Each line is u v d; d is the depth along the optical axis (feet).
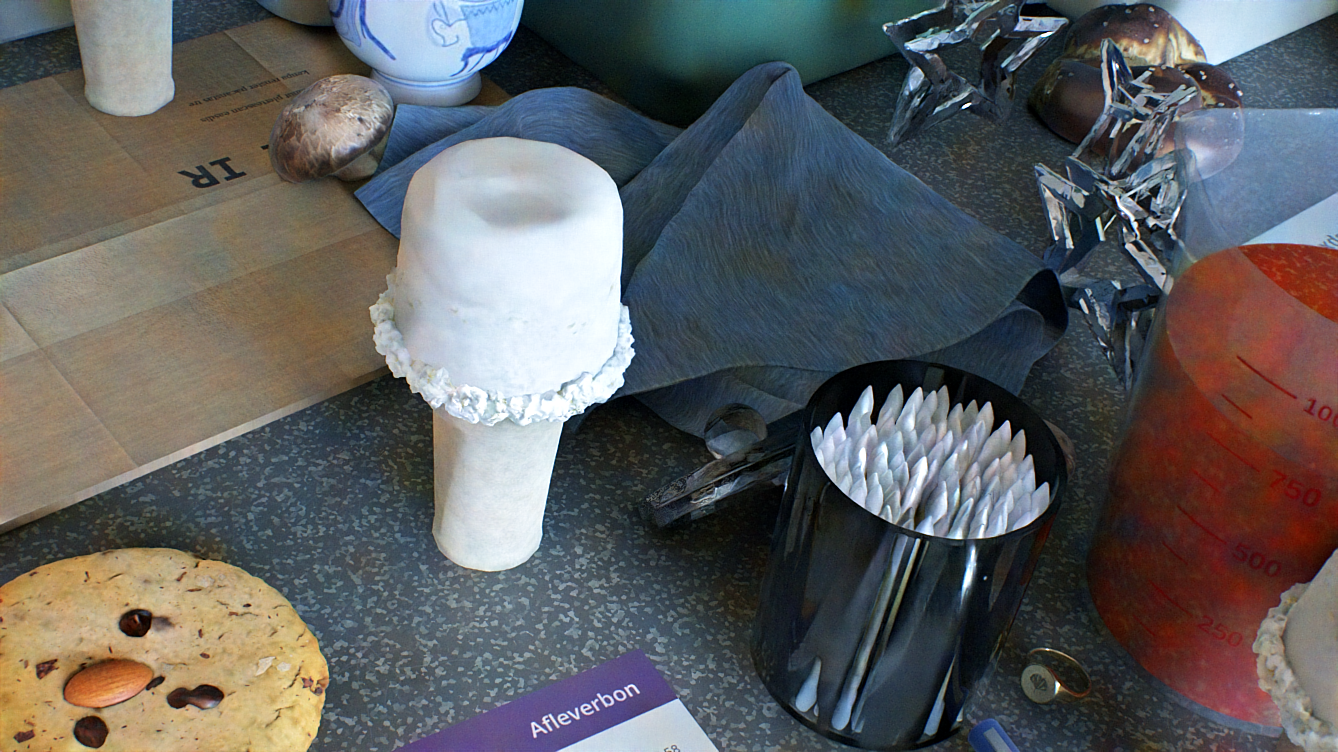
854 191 2.154
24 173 1.995
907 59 2.276
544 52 2.395
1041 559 1.753
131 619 1.472
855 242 2.094
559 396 1.440
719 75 2.243
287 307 1.874
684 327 1.863
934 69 2.234
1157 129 2.186
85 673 1.419
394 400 1.806
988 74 2.367
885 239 2.099
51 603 1.484
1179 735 1.599
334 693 1.505
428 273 1.385
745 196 2.057
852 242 2.094
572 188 1.410
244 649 1.471
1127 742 1.584
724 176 2.060
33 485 1.624
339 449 1.739
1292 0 2.658
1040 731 1.580
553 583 1.639
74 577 1.509
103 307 1.833
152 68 2.082
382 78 2.188
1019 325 2.035
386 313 1.468
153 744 1.382
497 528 1.599
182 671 1.443
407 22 2.058
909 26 2.238
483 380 1.420
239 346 1.815
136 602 1.494
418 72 2.118
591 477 1.757
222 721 1.410
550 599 1.623
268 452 1.722
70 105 2.114
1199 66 2.407
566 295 1.388
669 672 1.574
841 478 1.432
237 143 2.100
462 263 1.360
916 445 1.484
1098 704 1.614
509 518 1.595
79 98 2.128
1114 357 1.971
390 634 1.564
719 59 2.219
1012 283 2.001
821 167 2.154
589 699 1.537
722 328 1.876
